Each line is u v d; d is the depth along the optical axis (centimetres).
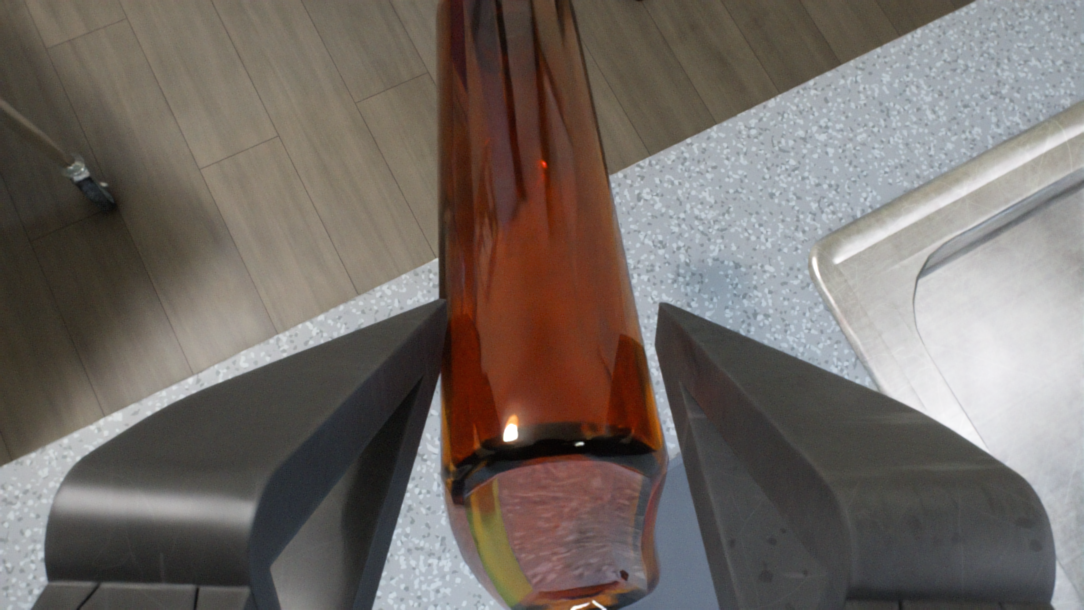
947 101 48.2
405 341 11.7
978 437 43.1
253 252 133.7
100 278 130.2
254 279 132.6
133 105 137.7
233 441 8.0
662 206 44.7
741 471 11.8
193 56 140.9
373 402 10.4
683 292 43.7
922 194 46.1
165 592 7.1
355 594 10.4
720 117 148.4
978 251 64.9
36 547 37.5
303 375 10.0
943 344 62.7
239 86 140.4
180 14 142.6
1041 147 47.7
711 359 11.1
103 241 131.6
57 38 139.2
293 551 10.8
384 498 11.4
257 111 139.7
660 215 44.6
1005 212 46.8
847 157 46.6
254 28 143.4
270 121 139.5
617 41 150.0
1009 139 47.9
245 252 133.5
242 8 144.1
